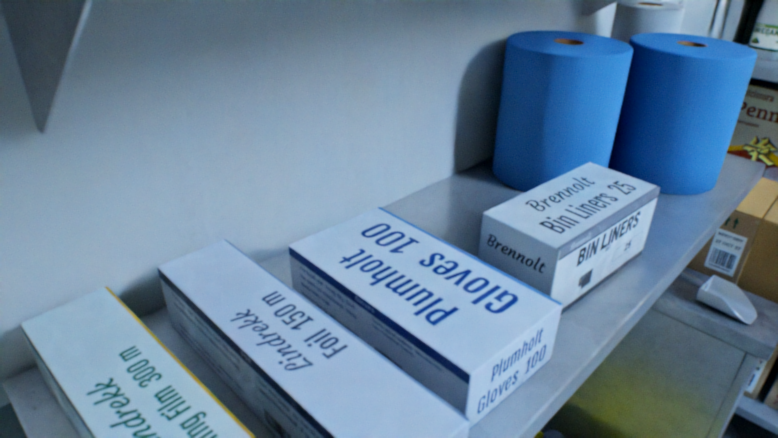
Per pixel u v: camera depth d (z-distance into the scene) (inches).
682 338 45.25
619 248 22.61
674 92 28.03
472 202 29.32
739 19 57.01
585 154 28.70
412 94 27.57
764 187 48.43
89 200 17.80
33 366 18.36
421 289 18.20
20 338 17.70
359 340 15.68
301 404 13.59
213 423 12.99
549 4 33.80
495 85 32.69
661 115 28.87
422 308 17.31
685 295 45.56
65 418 16.27
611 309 21.42
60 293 18.18
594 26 39.27
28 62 13.74
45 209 16.87
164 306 21.44
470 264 19.54
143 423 12.92
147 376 14.27
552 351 19.30
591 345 19.58
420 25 26.16
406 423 13.11
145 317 20.56
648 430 50.93
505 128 30.22
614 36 35.86
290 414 14.33
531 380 18.06
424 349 16.09
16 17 13.13
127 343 15.35
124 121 17.71
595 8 35.98
